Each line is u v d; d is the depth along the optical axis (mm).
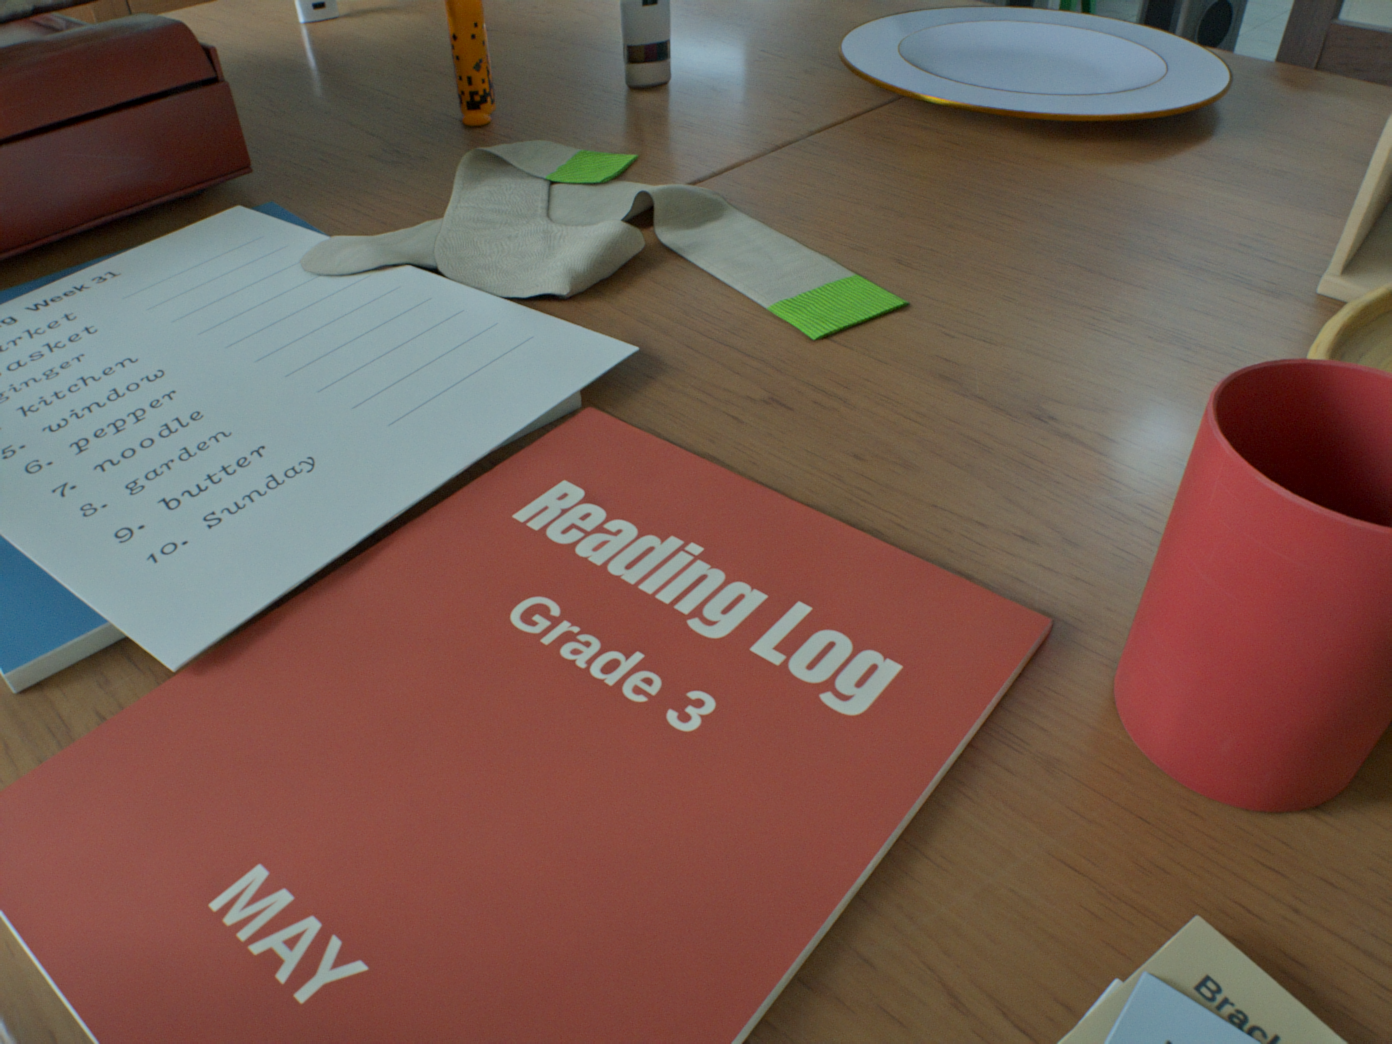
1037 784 265
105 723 278
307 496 348
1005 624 303
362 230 538
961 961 228
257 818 254
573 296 476
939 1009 220
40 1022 218
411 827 252
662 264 500
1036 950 230
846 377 418
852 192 566
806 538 334
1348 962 225
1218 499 221
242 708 282
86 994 218
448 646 299
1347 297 462
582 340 426
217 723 278
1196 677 243
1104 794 262
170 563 322
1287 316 455
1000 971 226
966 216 540
